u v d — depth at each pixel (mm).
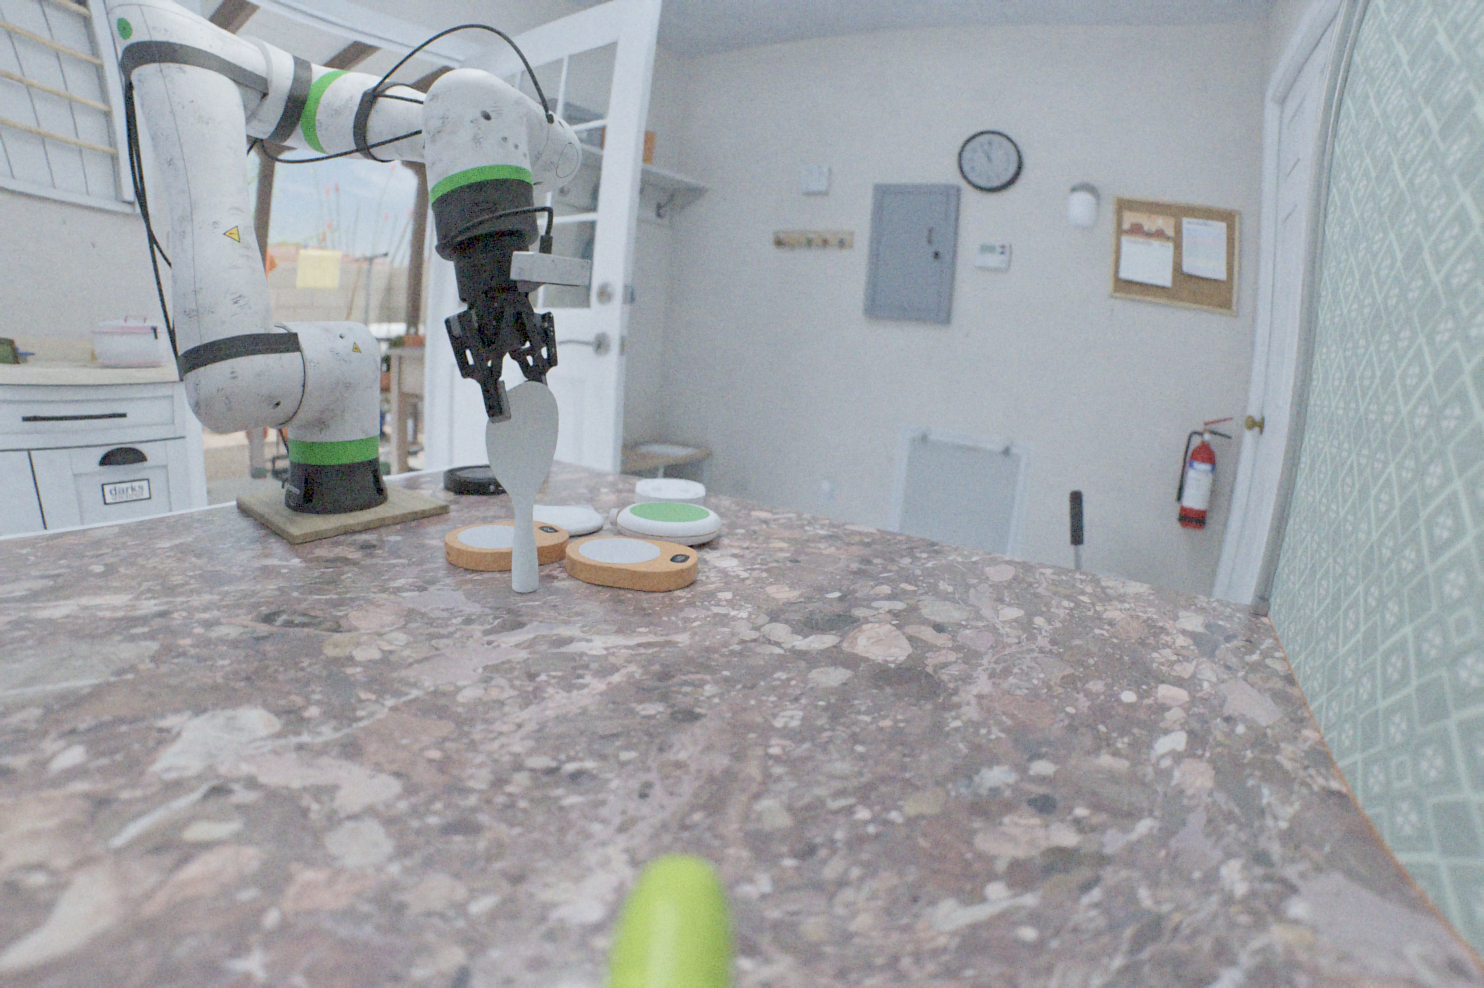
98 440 1109
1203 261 2078
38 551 576
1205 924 264
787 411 3091
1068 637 657
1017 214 2434
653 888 171
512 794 365
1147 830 348
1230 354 2092
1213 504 2202
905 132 2604
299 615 544
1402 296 418
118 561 579
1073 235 2336
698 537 859
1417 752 303
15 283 1205
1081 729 477
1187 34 1926
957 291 2614
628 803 373
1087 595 788
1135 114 2105
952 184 2507
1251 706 496
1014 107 2350
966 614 710
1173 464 2269
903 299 2693
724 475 3317
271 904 238
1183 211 2081
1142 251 2195
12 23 1157
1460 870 262
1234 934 256
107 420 1122
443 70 3370
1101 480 2426
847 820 372
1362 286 503
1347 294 544
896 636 644
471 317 575
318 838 288
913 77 2536
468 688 477
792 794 395
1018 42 2275
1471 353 325
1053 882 312
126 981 200
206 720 360
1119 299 2288
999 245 2471
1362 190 518
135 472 1188
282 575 625
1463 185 363
